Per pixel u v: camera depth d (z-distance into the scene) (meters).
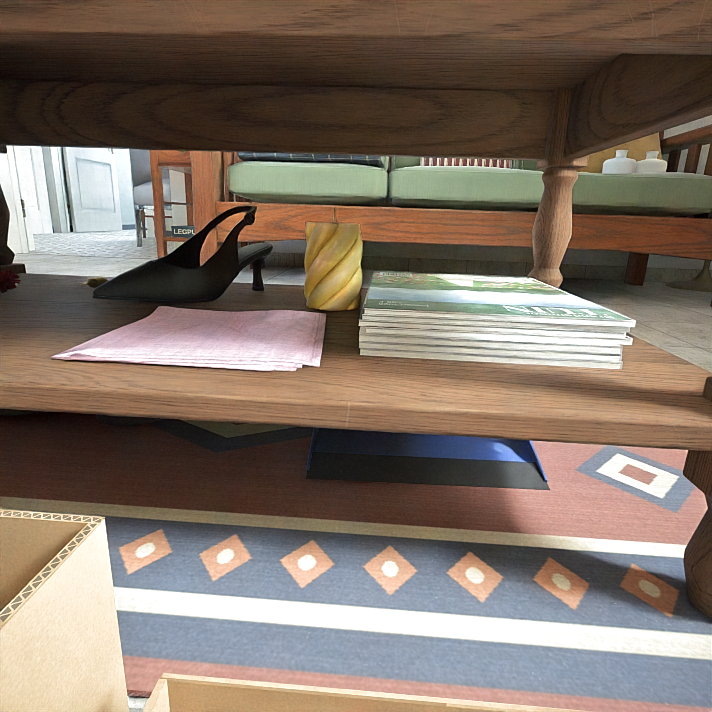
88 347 0.350
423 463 0.495
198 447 0.524
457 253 2.470
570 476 0.491
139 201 3.353
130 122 0.682
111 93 0.673
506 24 0.234
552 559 0.368
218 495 0.436
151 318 0.456
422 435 0.564
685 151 2.270
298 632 0.295
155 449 0.516
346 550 0.370
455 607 0.319
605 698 0.261
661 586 0.344
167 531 0.384
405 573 0.348
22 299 0.559
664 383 0.337
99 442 0.527
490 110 0.647
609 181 1.538
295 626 0.300
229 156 1.850
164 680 0.164
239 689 0.164
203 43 0.257
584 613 0.318
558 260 0.689
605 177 1.539
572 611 0.319
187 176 2.397
